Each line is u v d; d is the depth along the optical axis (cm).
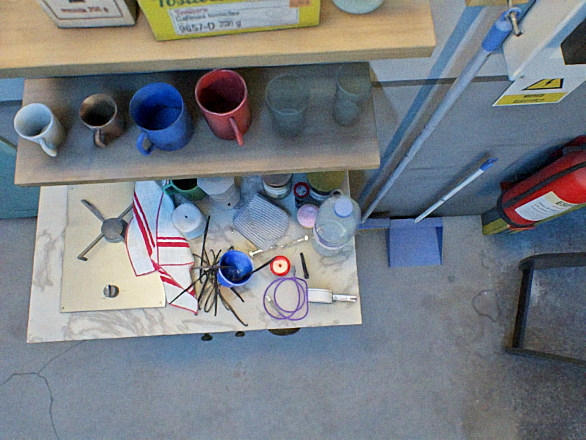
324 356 182.7
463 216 197.5
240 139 63.2
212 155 69.2
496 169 134.7
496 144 114.1
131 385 180.0
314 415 177.0
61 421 176.7
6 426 176.3
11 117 85.4
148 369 181.6
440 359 182.2
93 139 69.9
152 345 184.0
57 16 40.7
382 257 193.0
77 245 102.5
